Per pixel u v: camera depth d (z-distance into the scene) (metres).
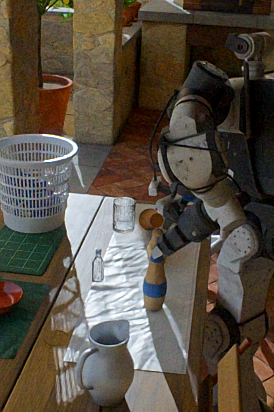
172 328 1.609
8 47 2.446
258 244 1.607
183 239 1.513
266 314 1.844
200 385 1.498
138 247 2.003
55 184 2.194
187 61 6.461
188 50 6.447
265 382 2.551
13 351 1.490
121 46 5.120
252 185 1.535
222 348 1.800
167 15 5.719
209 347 1.841
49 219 2.044
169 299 1.734
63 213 2.100
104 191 4.273
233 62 6.856
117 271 1.859
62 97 5.085
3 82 2.511
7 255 1.908
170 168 1.221
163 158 1.219
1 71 2.495
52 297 1.715
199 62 1.422
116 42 4.846
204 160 1.199
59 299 1.708
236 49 1.537
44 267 1.854
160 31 5.848
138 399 1.363
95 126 5.082
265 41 1.563
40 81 5.150
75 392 1.374
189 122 1.231
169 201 1.537
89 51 4.835
